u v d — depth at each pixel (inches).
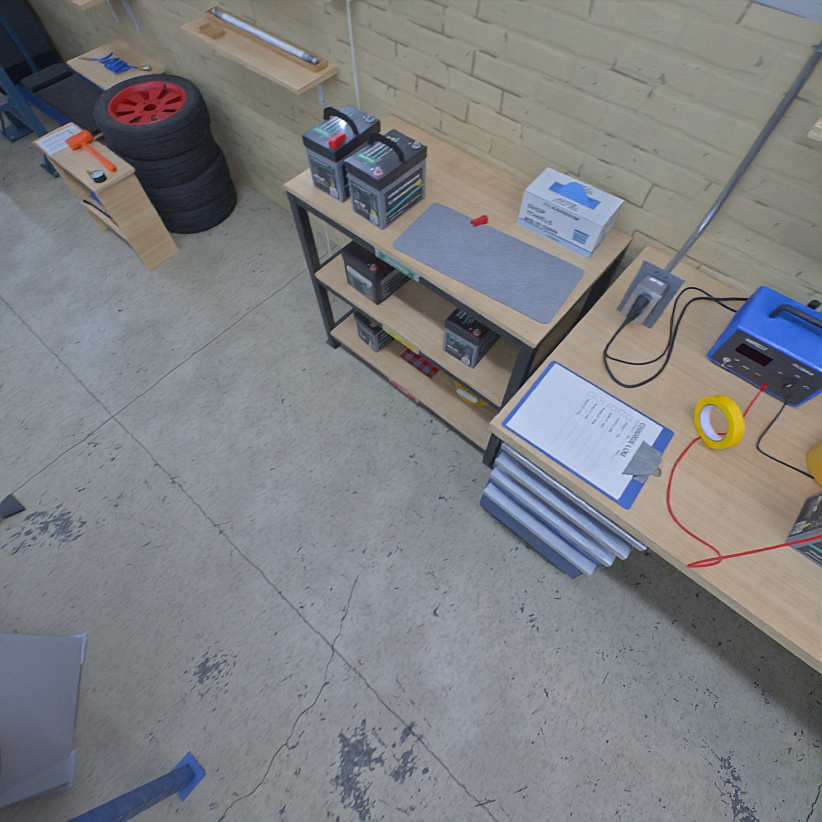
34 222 104.01
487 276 49.67
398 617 65.11
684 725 58.87
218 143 104.94
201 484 74.61
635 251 53.60
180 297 93.21
